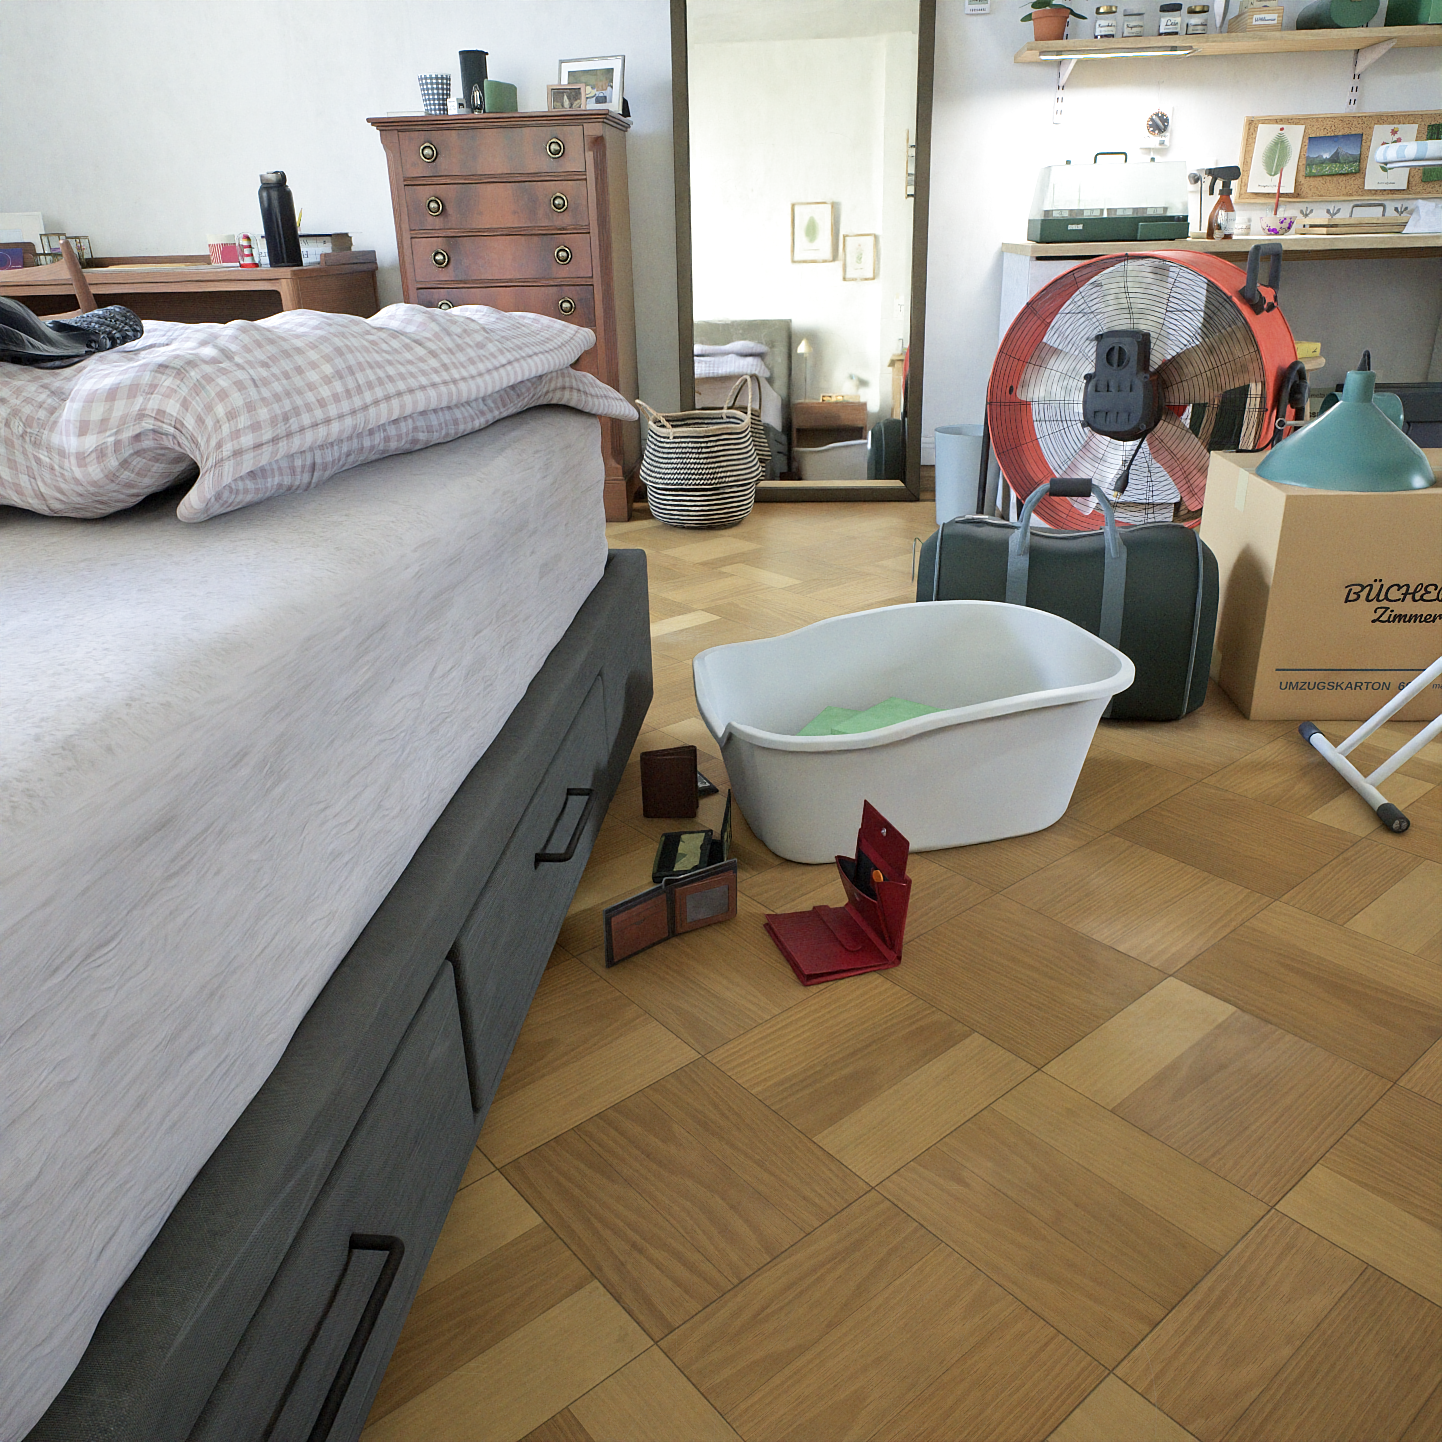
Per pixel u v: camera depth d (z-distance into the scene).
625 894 1.582
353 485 1.167
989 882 1.587
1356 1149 1.119
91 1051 0.589
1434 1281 0.979
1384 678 2.022
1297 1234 1.028
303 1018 0.812
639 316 3.781
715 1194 1.087
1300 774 1.868
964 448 3.299
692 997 1.367
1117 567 1.972
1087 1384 0.901
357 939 0.900
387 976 0.856
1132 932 1.468
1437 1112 1.162
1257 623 2.033
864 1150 1.134
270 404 0.987
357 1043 0.794
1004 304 3.558
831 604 2.766
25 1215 0.533
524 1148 1.148
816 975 1.393
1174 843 1.673
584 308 3.369
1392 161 1.495
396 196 3.308
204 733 0.689
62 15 3.592
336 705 0.882
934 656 1.938
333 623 0.868
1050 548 2.022
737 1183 1.099
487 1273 1.011
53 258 3.637
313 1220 0.733
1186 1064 1.237
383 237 3.759
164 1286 0.603
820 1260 1.015
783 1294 0.984
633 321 3.703
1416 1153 1.112
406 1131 0.886
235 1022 0.715
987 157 3.513
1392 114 3.364
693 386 3.716
